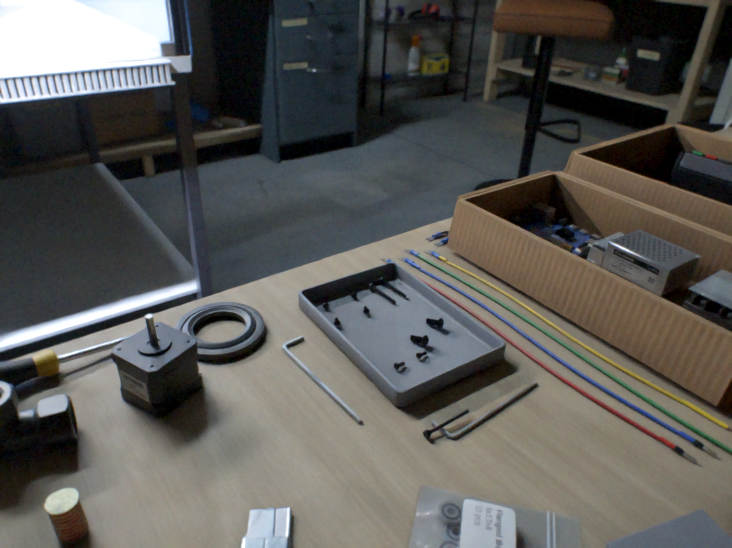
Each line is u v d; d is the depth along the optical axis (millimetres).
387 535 313
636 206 578
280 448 363
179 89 1204
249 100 2965
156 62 1118
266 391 407
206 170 2808
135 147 2591
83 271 1533
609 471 356
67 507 292
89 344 445
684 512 333
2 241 1659
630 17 3757
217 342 442
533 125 2439
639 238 548
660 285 509
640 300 435
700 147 758
